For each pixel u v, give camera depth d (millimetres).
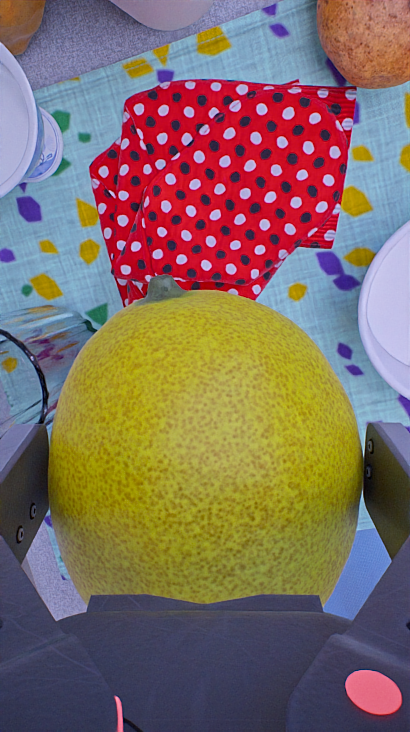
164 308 133
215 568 120
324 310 346
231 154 329
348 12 273
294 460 121
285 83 326
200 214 337
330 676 59
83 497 126
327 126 322
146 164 334
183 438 117
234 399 120
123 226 340
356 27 273
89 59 343
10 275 373
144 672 71
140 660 73
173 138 336
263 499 119
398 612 72
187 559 119
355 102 323
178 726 65
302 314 349
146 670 71
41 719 56
